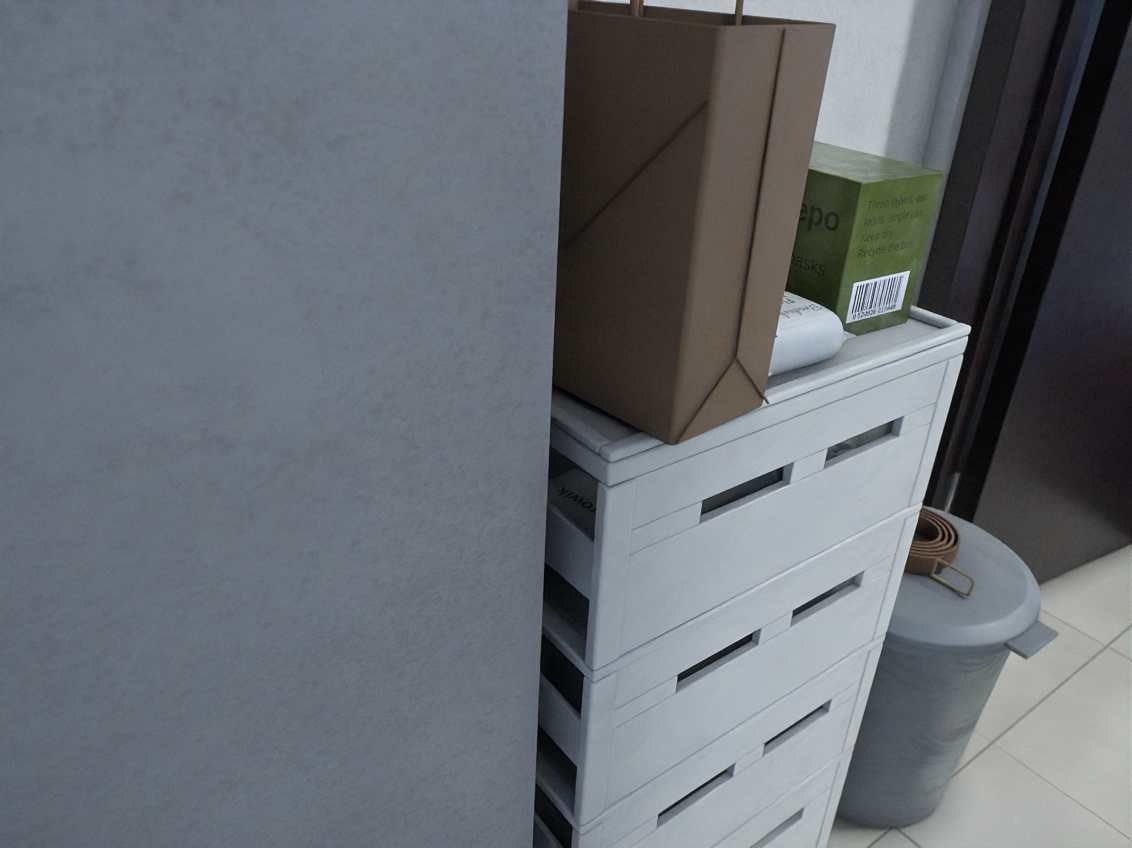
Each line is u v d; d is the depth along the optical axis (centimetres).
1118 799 119.9
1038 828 115.3
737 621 70.4
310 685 49.5
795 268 72.3
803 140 49.8
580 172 52.1
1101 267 124.8
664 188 47.6
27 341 33.8
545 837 74.5
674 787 75.4
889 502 78.3
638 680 64.9
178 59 33.0
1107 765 125.0
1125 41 105.9
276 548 44.5
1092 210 117.7
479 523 52.4
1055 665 142.7
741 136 46.0
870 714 104.6
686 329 49.6
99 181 33.1
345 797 55.0
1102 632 150.4
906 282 73.5
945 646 95.5
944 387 75.3
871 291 71.3
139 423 37.7
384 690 53.3
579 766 65.8
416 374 45.3
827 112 99.3
